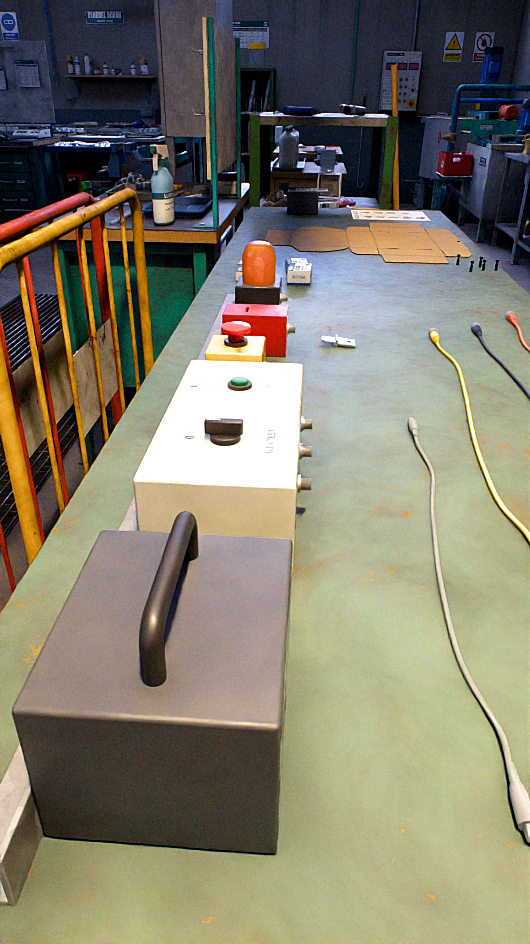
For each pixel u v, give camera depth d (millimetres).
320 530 614
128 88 8139
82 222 1372
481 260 1572
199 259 2045
